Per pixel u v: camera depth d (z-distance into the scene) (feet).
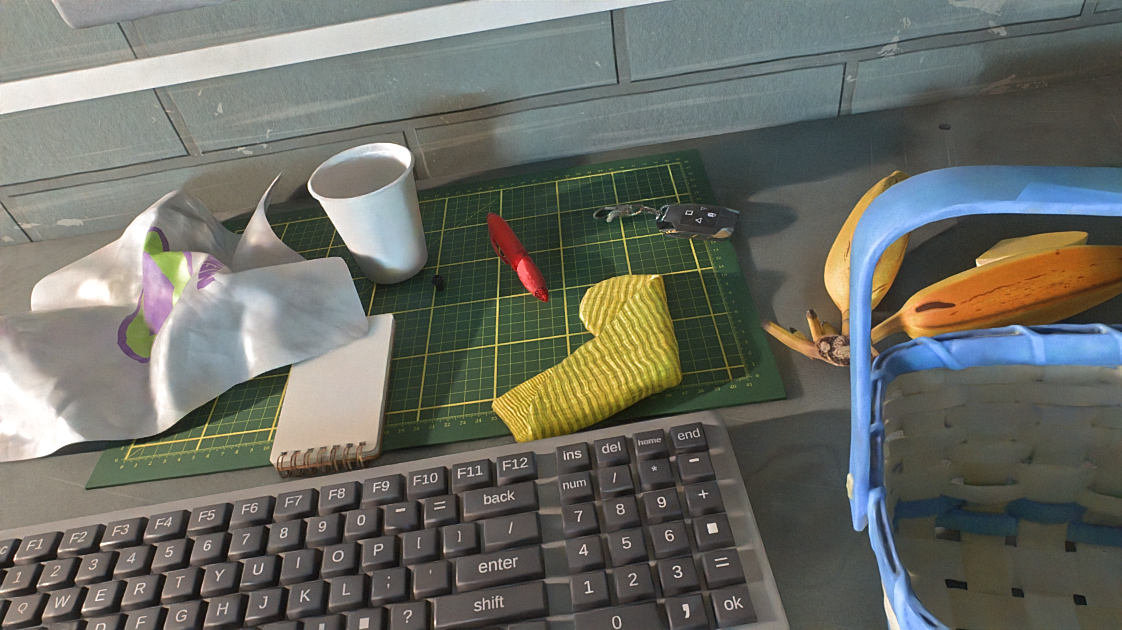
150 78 2.007
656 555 1.171
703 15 1.980
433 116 2.144
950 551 1.152
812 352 1.462
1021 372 1.035
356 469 1.470
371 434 1.479
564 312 1.710
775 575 1.181
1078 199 0.587
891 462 1.106
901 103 2.184
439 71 2.053
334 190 1.837
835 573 1.169
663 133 2.218
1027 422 1.057
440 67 2.045
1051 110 2.057
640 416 1.451
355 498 1.320
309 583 1.212
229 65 1.994
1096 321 1.469
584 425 1.422
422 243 1.877
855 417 0.813
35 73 1.995
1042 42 2.074
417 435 1.499
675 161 2.122
